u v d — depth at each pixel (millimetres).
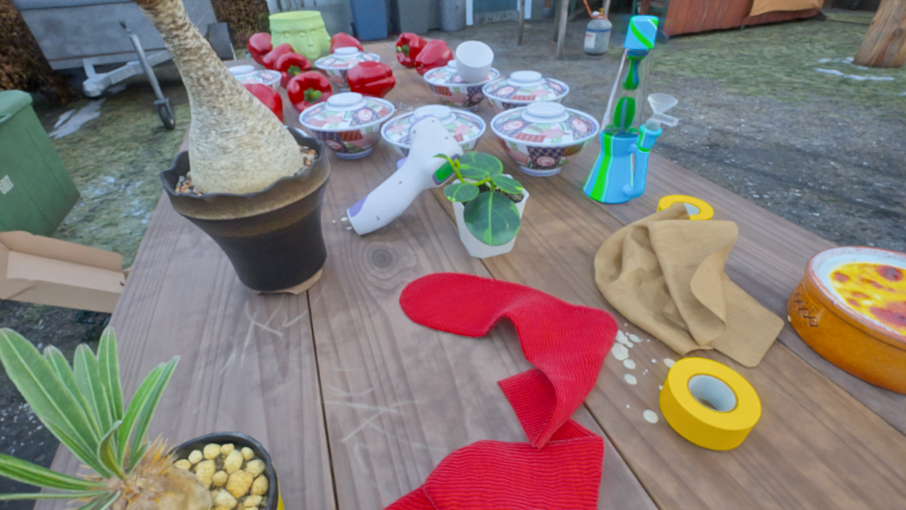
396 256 443
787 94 3095
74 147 2819
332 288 406
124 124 3141
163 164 2528
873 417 278
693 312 325
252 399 309
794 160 2231
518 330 323
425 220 499
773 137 2486
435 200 537
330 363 333
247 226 318
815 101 2962
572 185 556
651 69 3833
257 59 1161
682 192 528
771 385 301
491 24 6257
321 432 285
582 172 584
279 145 328
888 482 246
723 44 4544
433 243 460
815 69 3592
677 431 272
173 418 299
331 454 274
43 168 1956
